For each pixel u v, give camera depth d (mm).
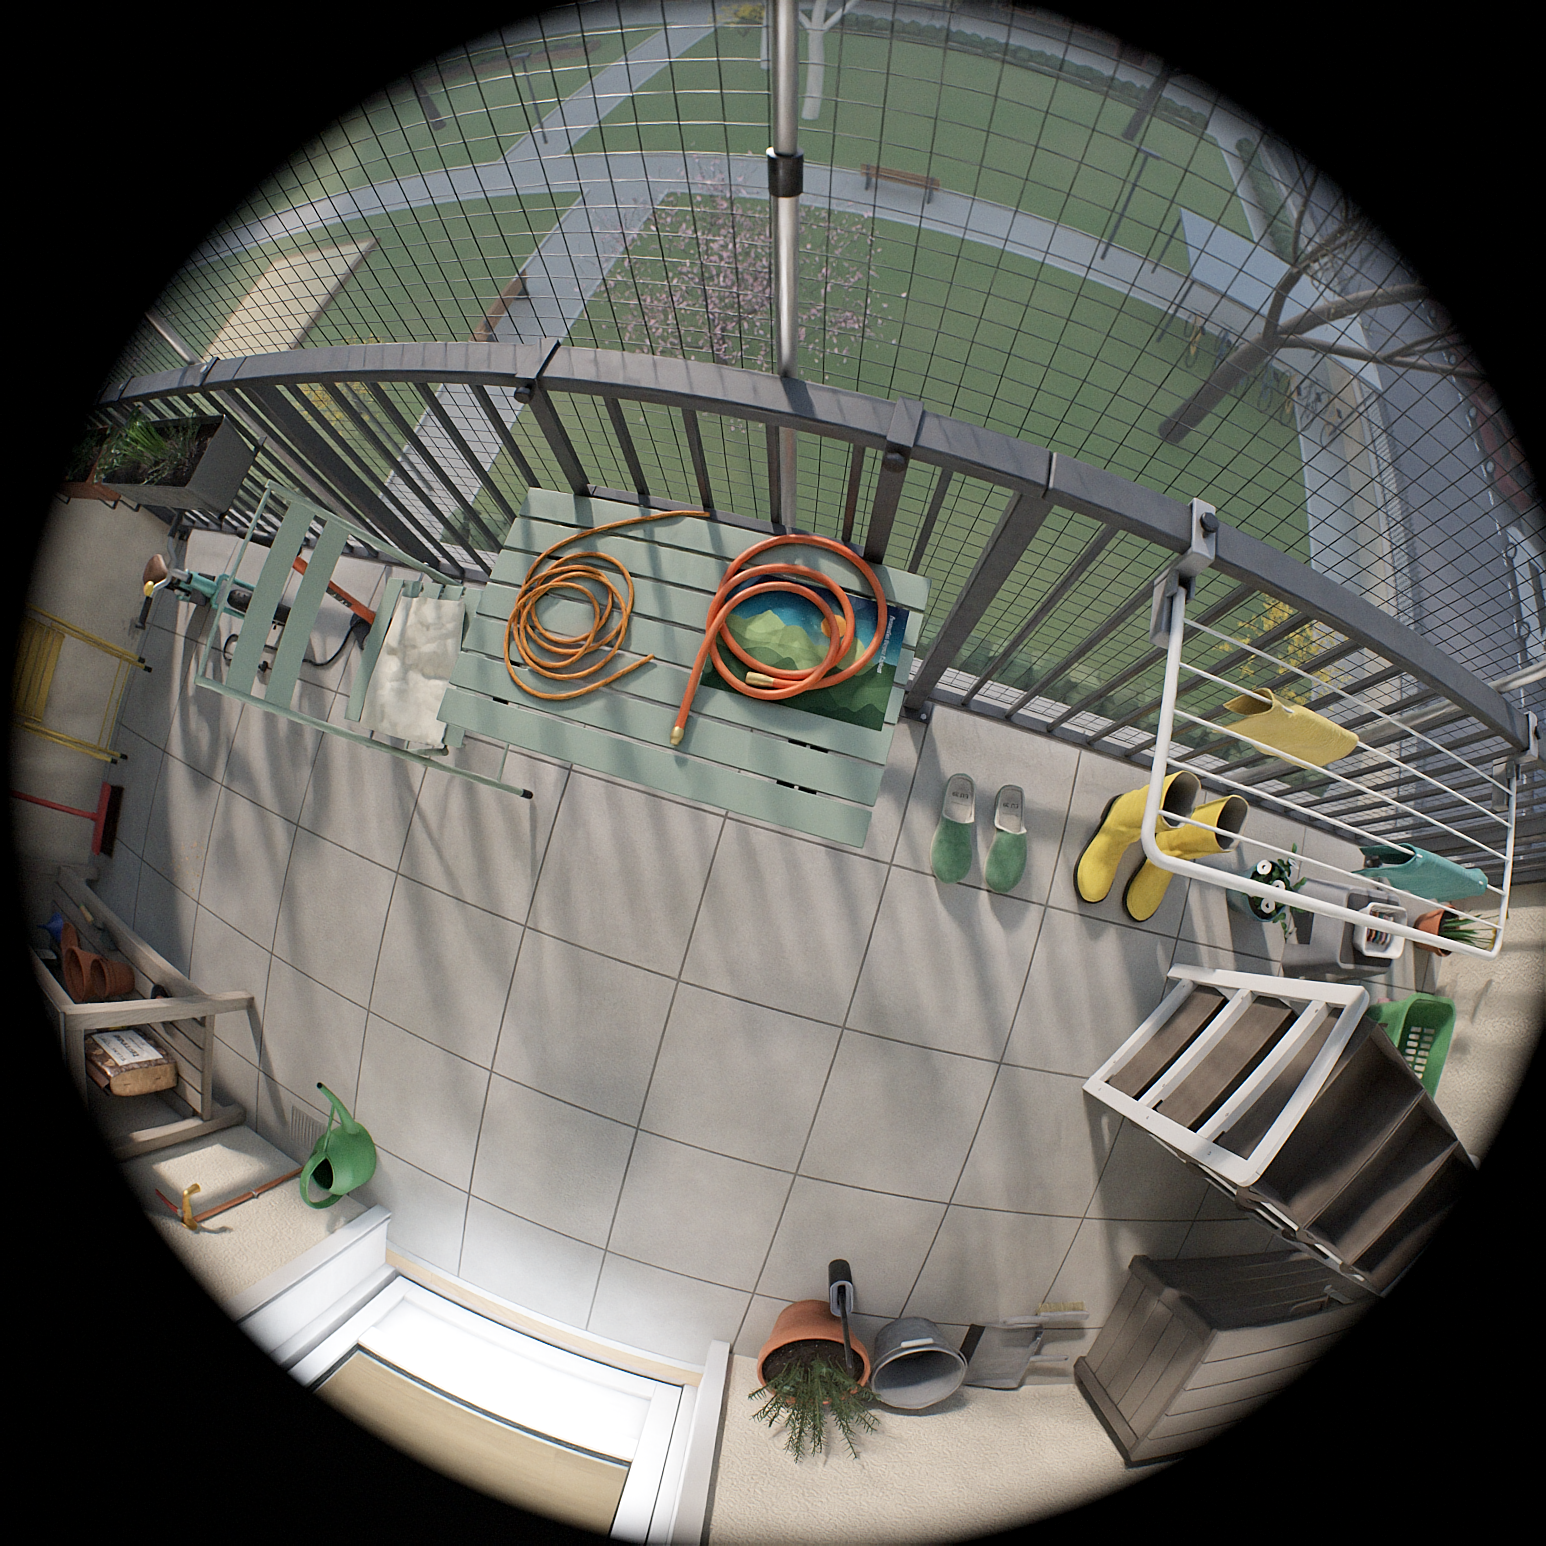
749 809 960
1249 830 1717
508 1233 1520
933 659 1389
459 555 1840
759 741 975
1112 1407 1130
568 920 1674
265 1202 1229
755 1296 1502
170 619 1819
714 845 1707
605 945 1665
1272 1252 1446
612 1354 1451
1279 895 700
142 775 1720
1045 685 1372
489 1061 1608
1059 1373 1431
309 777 1727
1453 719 799
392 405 915
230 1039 1582
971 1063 1620
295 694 1767
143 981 1362
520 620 1003
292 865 1683
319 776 1727
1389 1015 1465
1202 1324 1051
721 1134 1587
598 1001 1641
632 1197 1552
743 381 749
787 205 497
